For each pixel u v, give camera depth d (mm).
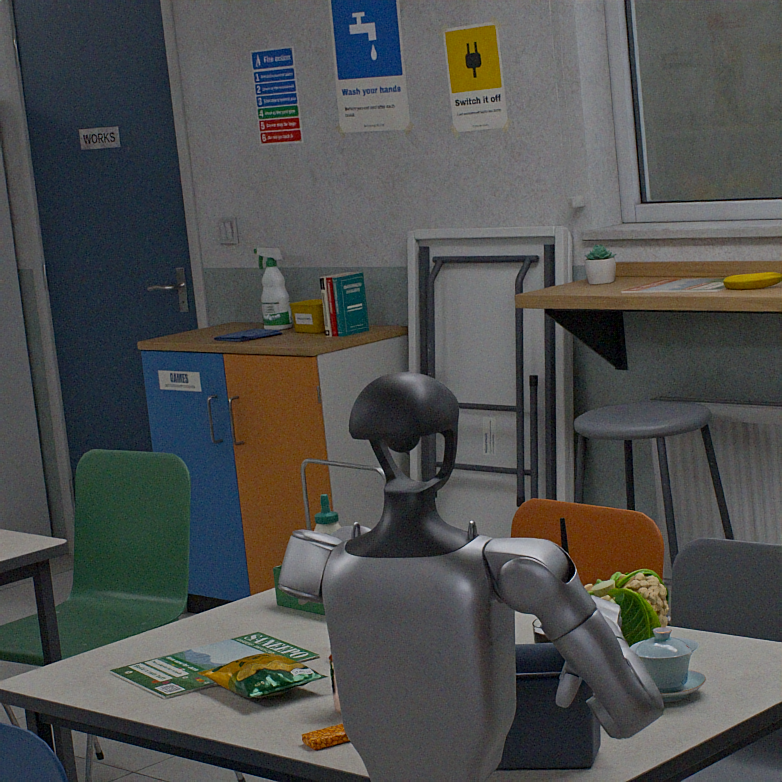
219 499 6313
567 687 2546
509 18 5663
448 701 2320
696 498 5382
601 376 5662
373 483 6087
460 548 2309
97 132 7060
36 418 7635
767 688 2920
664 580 5349
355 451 6029
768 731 2916
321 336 6115
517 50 5663
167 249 6910
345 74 6154
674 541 4967
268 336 6239
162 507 4893
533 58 5628
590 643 2291
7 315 7488
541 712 2662
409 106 5992
